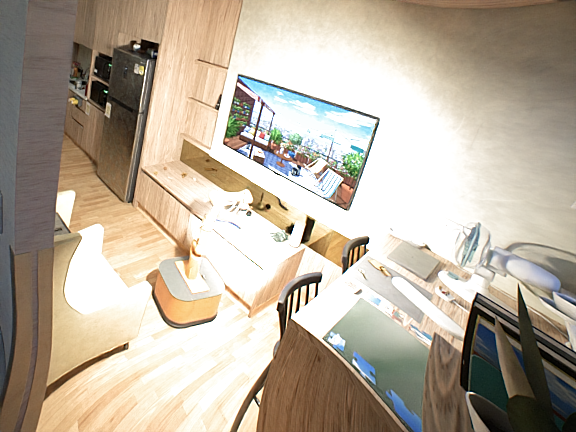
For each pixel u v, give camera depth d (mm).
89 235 2422
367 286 1648
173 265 2710
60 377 1896
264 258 2628
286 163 2902
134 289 1977
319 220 2736
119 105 3995
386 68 2333
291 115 2860
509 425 734
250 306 2689
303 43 2838
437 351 924
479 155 1897
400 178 2251
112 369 1990
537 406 664
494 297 1777
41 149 890
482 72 1882
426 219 2100
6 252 1014
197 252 2498
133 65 3749
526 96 1788
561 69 1743
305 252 2876
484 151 1882
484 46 1877
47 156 907
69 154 4995
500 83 1837
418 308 1563
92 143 4775
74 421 1755
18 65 827
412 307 1558
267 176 3130
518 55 1803
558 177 1761
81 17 5619
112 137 4133
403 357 1305
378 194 2372
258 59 3192
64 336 1698
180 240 3302
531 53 1783
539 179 1786
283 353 1411
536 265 1662
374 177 2400
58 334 1667
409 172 2203
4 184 972
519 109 1801
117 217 3703
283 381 1412
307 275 1760
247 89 3214
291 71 2928
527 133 1791
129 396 1866
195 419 1836
